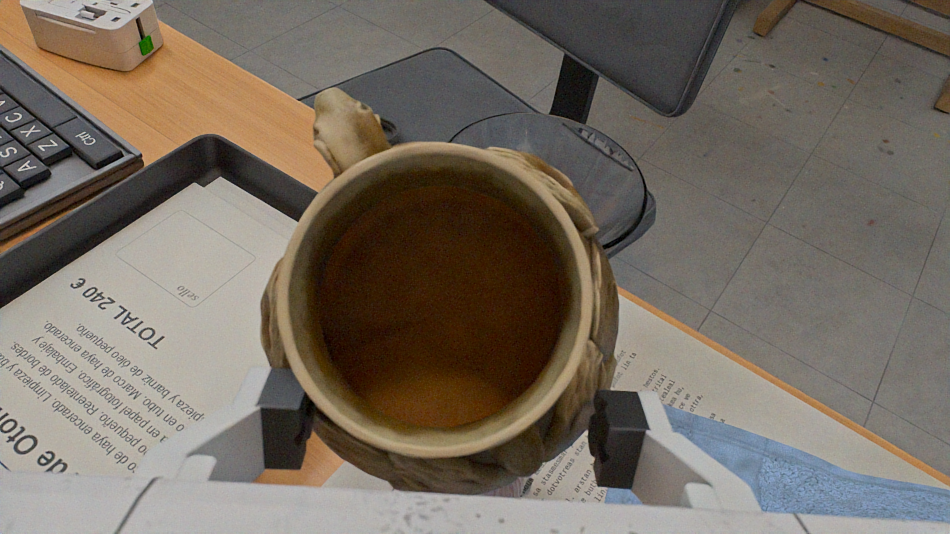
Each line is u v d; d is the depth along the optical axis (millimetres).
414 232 212
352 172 146
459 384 207
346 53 1883
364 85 1021
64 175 424
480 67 1905
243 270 394
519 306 210
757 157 1768
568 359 144
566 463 344
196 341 360
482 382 207
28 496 114
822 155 1802
